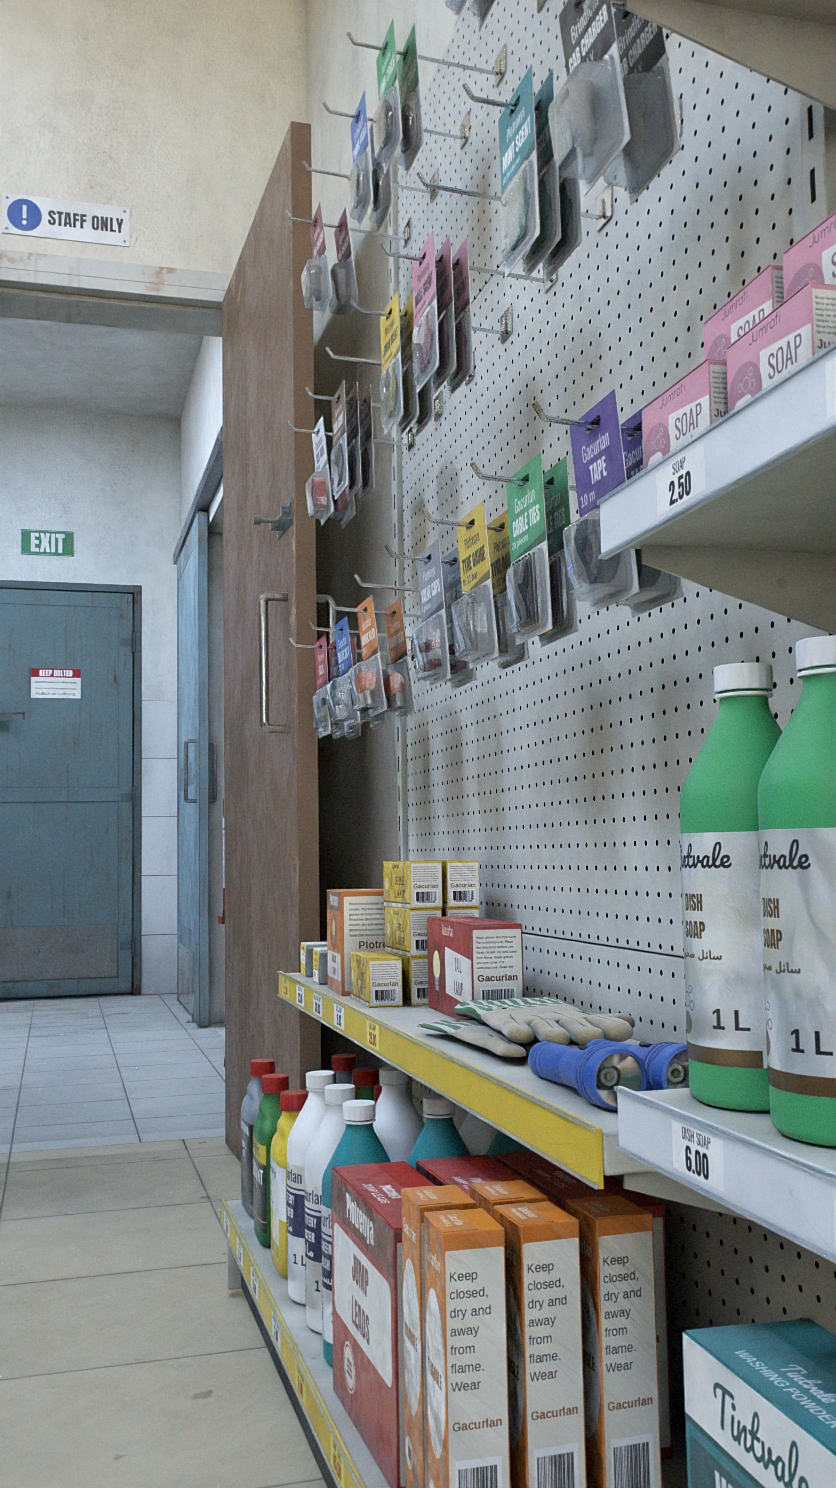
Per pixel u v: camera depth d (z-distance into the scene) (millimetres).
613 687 1363
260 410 2725
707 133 1175
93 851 6548
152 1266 2181
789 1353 774
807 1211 624
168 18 3290
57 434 6677
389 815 2493
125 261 3207
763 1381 734
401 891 1665
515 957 1428
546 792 1547
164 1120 3395
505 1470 957
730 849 774
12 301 3233
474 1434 954
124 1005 6101
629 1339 992
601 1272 989
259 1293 1664
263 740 2661
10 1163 2946
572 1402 978
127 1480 1435
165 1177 2788
